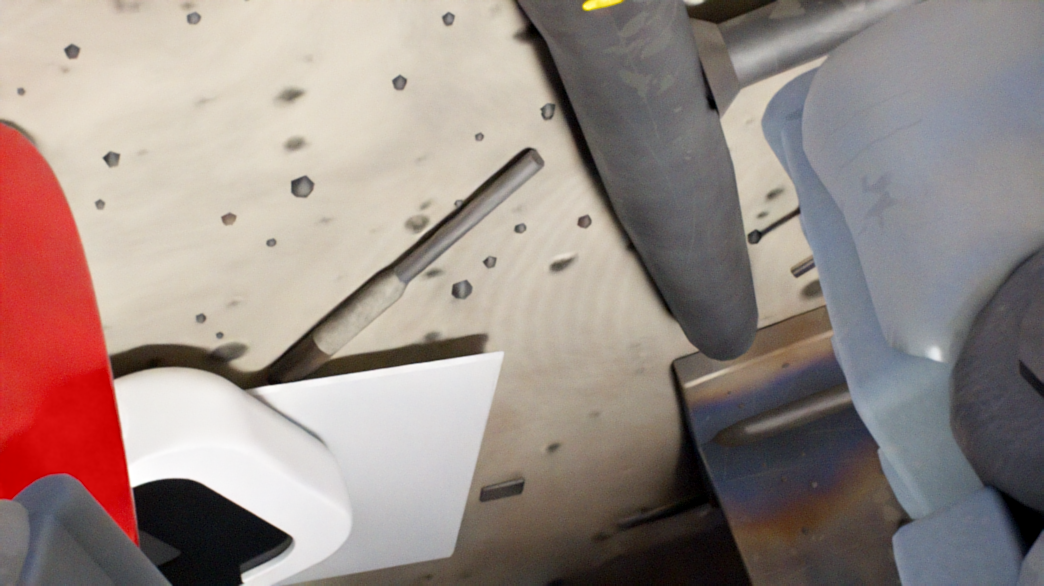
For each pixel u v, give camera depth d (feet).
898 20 0.297
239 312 1.197
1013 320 0.239
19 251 0.979
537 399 1.354
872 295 0.261
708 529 1.555
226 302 1.186
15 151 1.014
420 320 1.252
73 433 0.935
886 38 0.293
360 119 1.100
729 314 1.238
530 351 1.310
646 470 1.463
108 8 0.991
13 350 0.944
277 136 1.092
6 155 1.009
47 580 0.322
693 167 1.102
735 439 1.406
